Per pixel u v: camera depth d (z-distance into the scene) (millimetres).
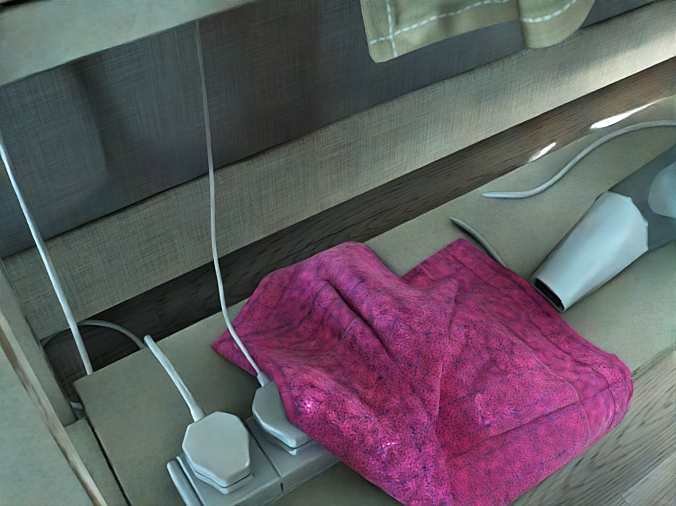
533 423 634
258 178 765
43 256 622
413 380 604
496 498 588
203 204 743
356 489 602
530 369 656
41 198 624
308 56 695
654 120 953
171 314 935
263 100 700
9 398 237
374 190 1096
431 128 875
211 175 660
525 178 869
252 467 582
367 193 1091
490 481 596
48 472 274
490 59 856
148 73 606
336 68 726
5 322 251
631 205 686
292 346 677
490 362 645
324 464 608
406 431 583
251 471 568
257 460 586
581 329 716
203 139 689
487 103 906
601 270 691
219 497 564
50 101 569
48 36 171
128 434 635
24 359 265
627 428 821
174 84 629
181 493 569
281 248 1014
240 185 756
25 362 262
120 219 693
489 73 871
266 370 640
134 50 584
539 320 714
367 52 736
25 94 552
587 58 969
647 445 805
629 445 806
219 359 691
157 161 674
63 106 579
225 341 689
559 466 636
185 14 189
